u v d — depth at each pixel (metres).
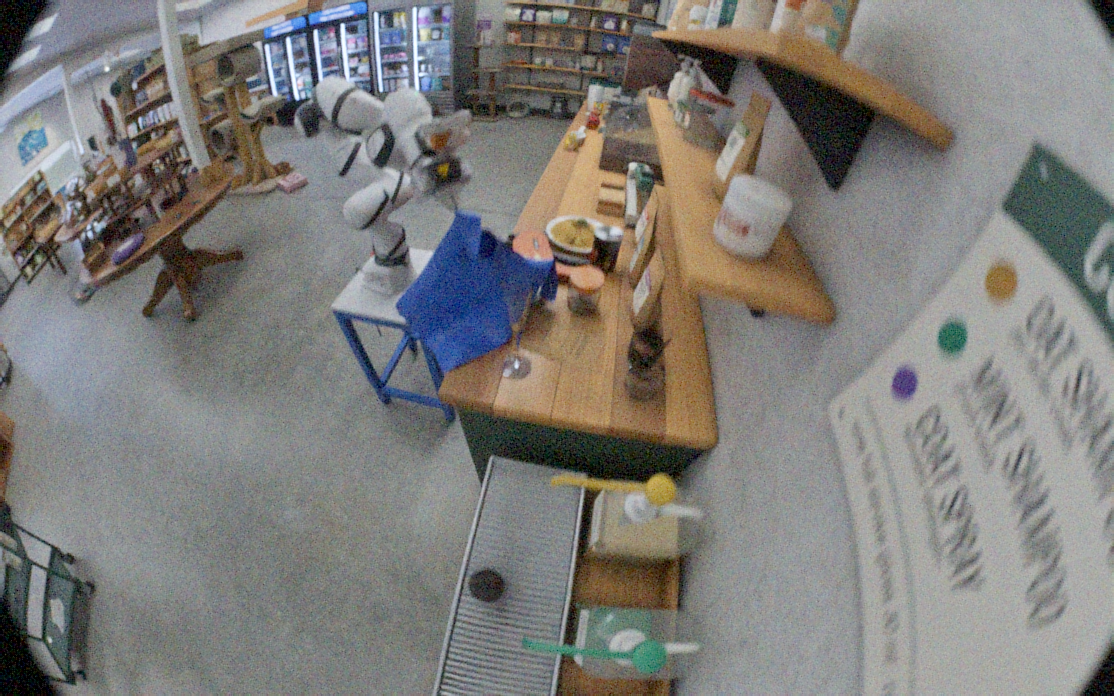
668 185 0.622
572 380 0.791
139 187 1.223
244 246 2.279
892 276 0.317
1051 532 0.067
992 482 0.140
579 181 1.477
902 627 0.166
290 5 2.952
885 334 0.322
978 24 0.103
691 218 0.517
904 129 0.274
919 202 0.268
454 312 0.831
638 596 0.711
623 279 1.049
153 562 0.748
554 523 0.728
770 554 0.438
